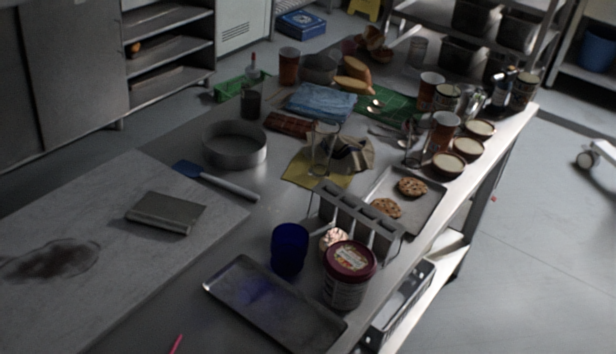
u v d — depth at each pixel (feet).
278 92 6.285
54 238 4.107
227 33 12.600
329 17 15.808
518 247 9.230
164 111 11.064
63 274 3.863
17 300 3.653
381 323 6.713
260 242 4.416
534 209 10.076
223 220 4.465
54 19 8.133
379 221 4.349
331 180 5.142
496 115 6.452
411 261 4.462
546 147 11.775
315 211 4.786
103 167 4.795
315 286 4.134
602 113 13.272
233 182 4.954
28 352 3.376
